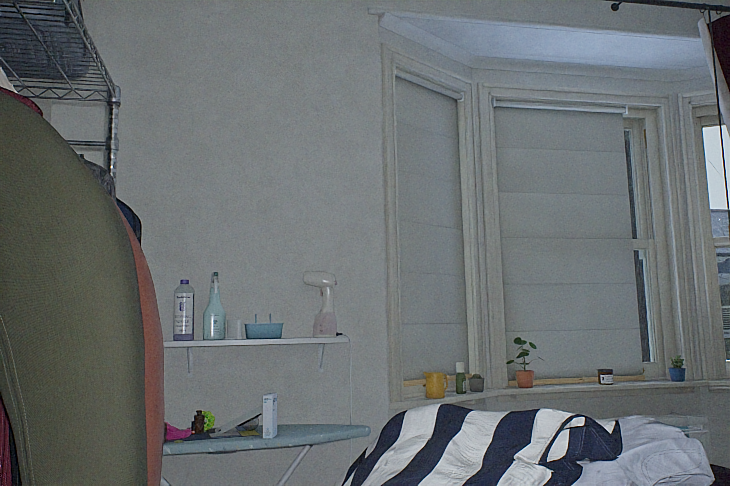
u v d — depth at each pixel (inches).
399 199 115.72
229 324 97.76
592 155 139.81
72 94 102.55
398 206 112.57
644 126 146.11
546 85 138.50
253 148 107.42
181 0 108.32
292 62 110.88
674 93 144.94
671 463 29.81
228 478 99.55
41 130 28.62
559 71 139.33
